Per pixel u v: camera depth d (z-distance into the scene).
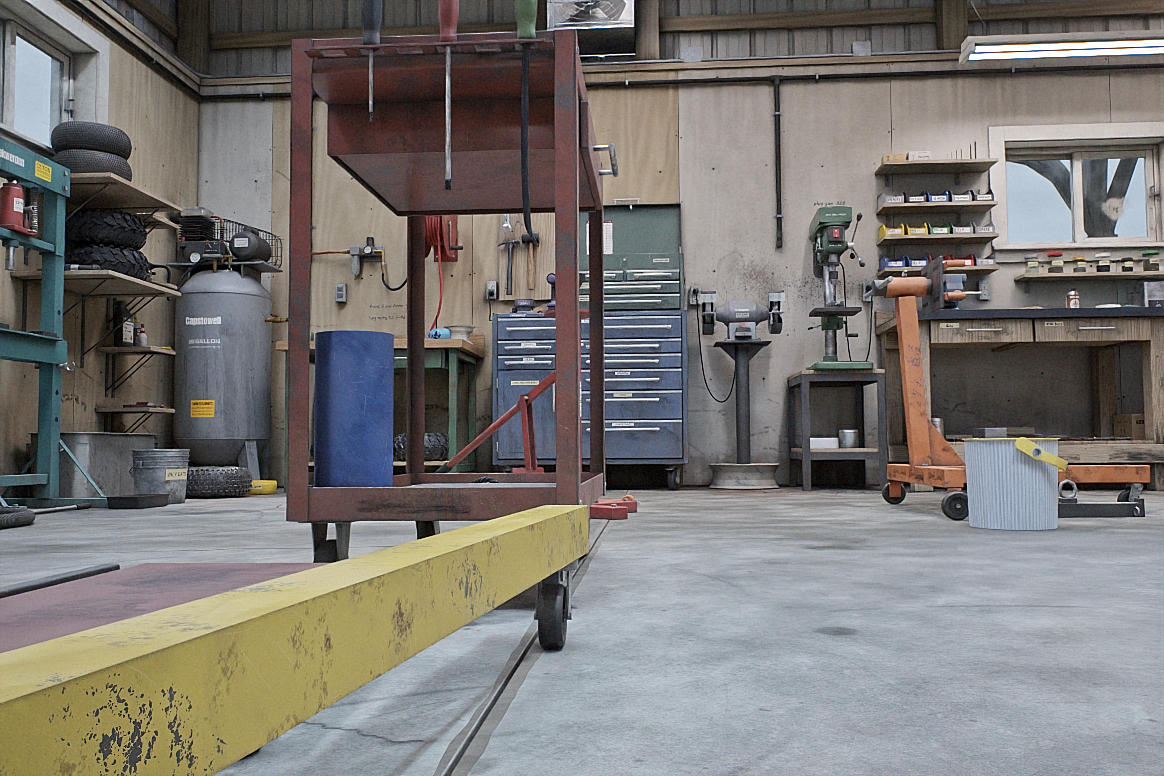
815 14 5.881
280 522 3.160
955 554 2.132
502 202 1.982
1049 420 5.503
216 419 5.258
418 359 2.197
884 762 0.747
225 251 5.690
